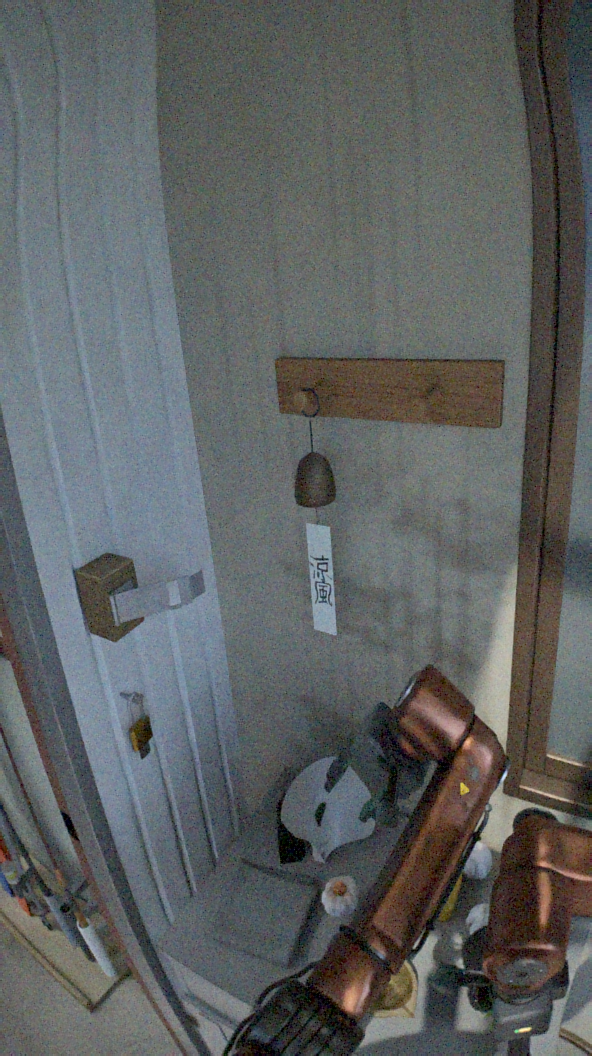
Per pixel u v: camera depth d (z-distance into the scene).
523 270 0.649
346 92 0.673
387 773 0.747
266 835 1.018
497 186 0.630
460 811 0.616
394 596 0.893
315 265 0.777
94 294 0.780
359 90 0.665
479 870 0.886
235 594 1.078
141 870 0.996
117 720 0.916
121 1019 1.428
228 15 0.695
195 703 1.083
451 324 0.711
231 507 1.008
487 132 0.612
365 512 0.868
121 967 1.594
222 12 0.697
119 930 1.018
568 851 0.476
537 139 0.583
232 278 0.850
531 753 0.894
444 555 0.824
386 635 0.927
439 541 0.821
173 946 0.840
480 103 0.602
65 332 0.748
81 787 0.856
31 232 0.671
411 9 0.584
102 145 0.741
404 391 0.755
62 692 0.809
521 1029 0.453
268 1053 0.438
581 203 0.612
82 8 0.646
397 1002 0.721
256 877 0.933
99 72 0.695
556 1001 0.681
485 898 0.876
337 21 0.635
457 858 0.601
